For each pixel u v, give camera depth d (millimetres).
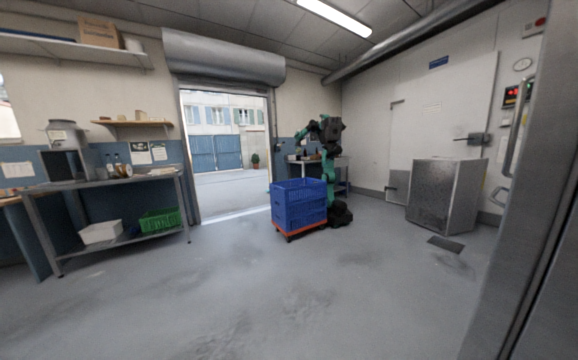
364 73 2774
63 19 1363
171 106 1936
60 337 818
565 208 222
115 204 1812
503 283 283
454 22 1875
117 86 1660
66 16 1365
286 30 1961
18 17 1251
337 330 817
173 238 1906
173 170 1724
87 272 1347
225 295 1081
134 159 1839
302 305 977
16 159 1382
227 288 1140
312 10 1677
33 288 1169
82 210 1636
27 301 1050
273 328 851
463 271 1113
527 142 241
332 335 796
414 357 672
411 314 860
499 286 288
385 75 2468
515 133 562
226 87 2172
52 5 1334
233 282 1194
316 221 1806
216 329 858
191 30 1841
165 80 1862
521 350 267
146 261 1483
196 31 1864
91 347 772
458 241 1466
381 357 686
